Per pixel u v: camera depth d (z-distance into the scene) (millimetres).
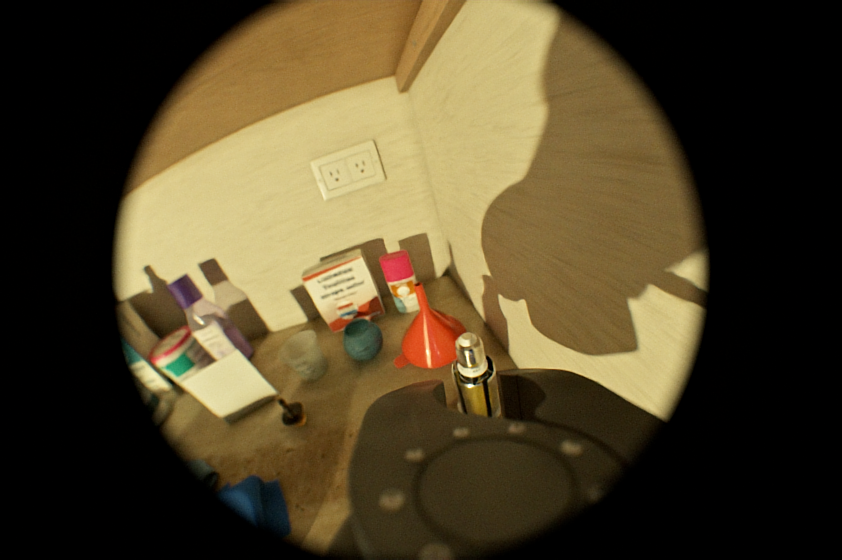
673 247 67
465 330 342
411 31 193
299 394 317
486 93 151
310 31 149
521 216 170
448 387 272
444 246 473
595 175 94
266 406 307
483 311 348
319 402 297
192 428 286
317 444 242
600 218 99
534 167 135
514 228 186
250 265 415
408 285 398
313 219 404
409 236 455
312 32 151
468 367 197
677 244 65
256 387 299
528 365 238
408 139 375
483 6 109
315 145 351
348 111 338
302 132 337
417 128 365
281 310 471
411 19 173
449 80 196
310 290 383
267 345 449
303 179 370
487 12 109
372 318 439
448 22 147
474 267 326
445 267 502
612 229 94
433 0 132
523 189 155
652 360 86
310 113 327
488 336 325
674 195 61
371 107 341
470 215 275
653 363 85
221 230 374
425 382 112
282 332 479
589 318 127
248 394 295
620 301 100
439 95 232
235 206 363
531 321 205
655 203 69
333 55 203
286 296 459
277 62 176
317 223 408
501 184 182
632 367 99
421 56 208
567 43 76
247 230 386
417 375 301
